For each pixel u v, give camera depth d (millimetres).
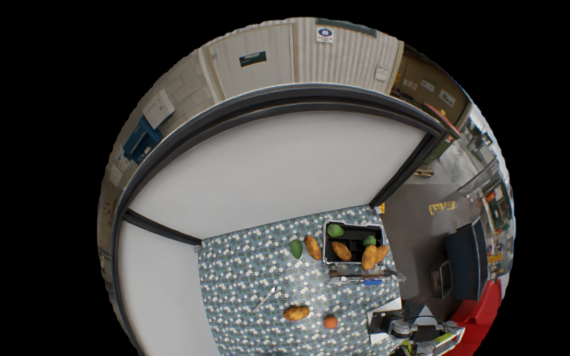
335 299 517
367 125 199
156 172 114
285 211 541
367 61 483
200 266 551
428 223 1465
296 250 533
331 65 637
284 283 541
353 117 181
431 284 1172
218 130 122
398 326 330
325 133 217
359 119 185
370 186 473
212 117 99
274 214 544
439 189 1699
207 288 517
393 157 306
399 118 139
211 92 633
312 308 506
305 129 202
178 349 168
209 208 360
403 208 1533
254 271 555
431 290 1152
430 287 1169
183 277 411
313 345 444
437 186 1720
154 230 267
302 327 477
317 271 557
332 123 194
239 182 299
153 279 227
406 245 1372
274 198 423
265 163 266
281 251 584
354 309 499
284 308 505
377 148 269
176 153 114
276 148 233
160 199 210
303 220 629
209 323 453
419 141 226
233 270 553
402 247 1366
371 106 130
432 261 1284
